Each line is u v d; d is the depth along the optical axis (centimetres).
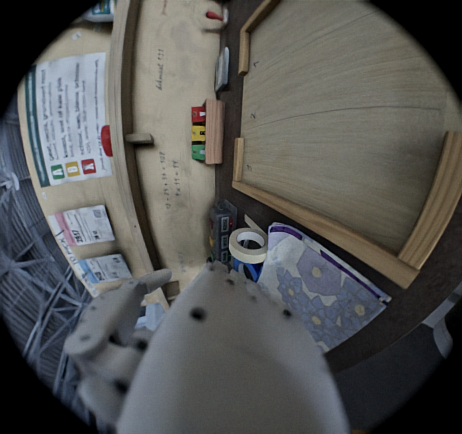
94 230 40.0
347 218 12.7
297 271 21.3
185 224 58.9
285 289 24.5
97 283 49.3
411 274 6.5
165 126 40.3
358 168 10.9
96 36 16.7
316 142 14.4
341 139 11.7
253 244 34.7
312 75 12.0
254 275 31.9
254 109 23.8
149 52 26.9
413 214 7.1
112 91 21.5
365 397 52.5
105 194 39.8
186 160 48.4
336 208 13.7
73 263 41.0
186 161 48.5
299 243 20.4
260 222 30.5
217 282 6.6
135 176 39.2
